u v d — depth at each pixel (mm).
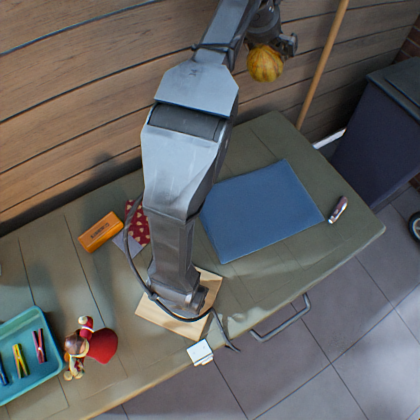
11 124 498
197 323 543
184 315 548
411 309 1039
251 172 727
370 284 1102
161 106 263
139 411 889
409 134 839
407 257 1154
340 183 718
